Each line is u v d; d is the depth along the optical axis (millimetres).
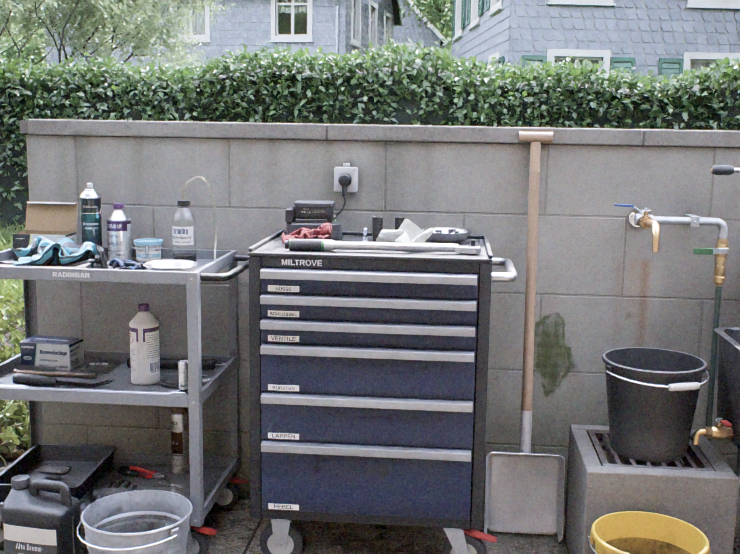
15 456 3376
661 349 2643
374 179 2862
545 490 2816
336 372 2449
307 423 2480
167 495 2454
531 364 2778
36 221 2883
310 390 2464
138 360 2687
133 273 2453
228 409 3028
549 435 2948
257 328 2459
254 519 2917
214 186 2910
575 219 2828
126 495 2449
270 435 2494
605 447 2733
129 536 2199
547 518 2818
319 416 2474
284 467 2506
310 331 2437
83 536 2771
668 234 2811
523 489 2822
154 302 2990
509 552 2710
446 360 2391
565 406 2928
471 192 2842
